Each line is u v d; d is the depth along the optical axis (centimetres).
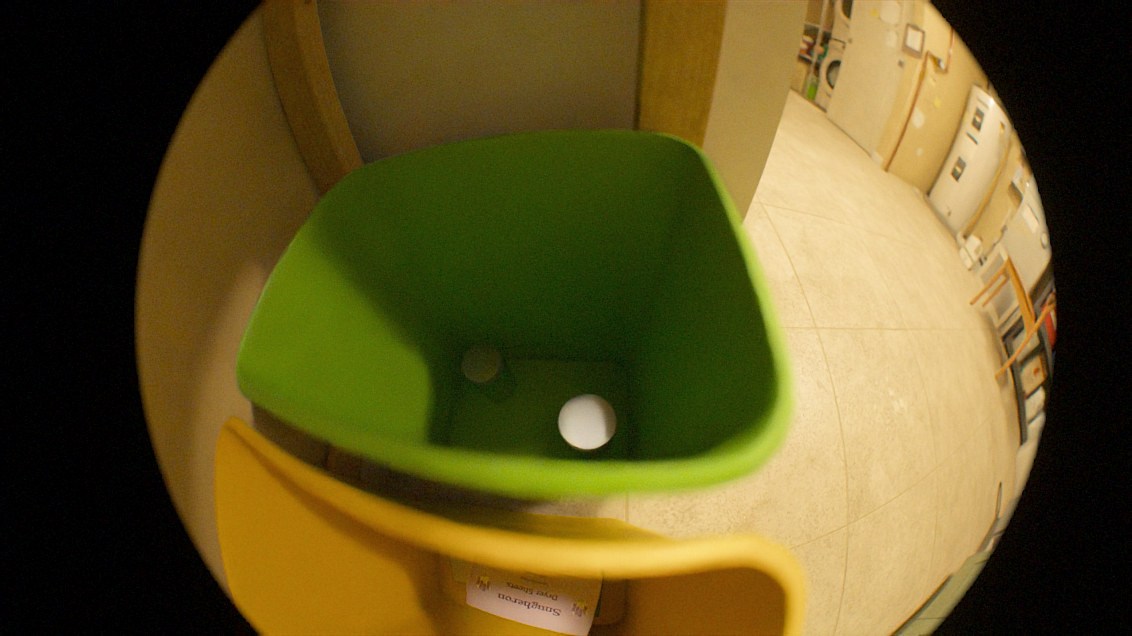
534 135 21.7
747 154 30.2
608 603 31.4
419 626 18.3
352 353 25.7
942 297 65.3
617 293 38.6
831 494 38.0
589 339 47.9
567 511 40.6
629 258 33.5
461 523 14.2
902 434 41.3
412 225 29.0
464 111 26.4
